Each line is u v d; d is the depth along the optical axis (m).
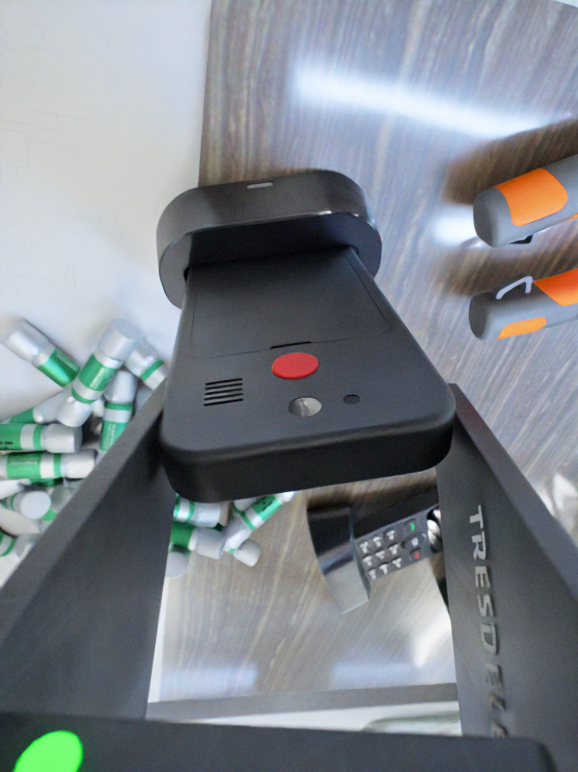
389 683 0.547
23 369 0.217
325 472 0.086
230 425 0.088
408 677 0.541
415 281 0.208
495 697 0.071
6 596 0.052
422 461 0.087
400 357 0.101
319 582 0.373
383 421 0.084
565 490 0.329
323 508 0.300
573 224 0.199
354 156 0.171
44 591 0.054
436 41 0.152
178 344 0.117
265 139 0.164
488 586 0.075
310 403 0.091
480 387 0.255
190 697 0.502
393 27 0.148
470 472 0.085
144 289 0.198
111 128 0.159
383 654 0.487
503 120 0.169
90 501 0.067
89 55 0.146
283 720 0.598
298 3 0.142
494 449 0.081
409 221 0.190
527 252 0.205
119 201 0.175
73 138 0.160
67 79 0.149
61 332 0.207
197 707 0.571
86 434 0.247
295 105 0.159
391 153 0.172
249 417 0.089
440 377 0.094
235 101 0.156
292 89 0.156
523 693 0.063
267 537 0.324
